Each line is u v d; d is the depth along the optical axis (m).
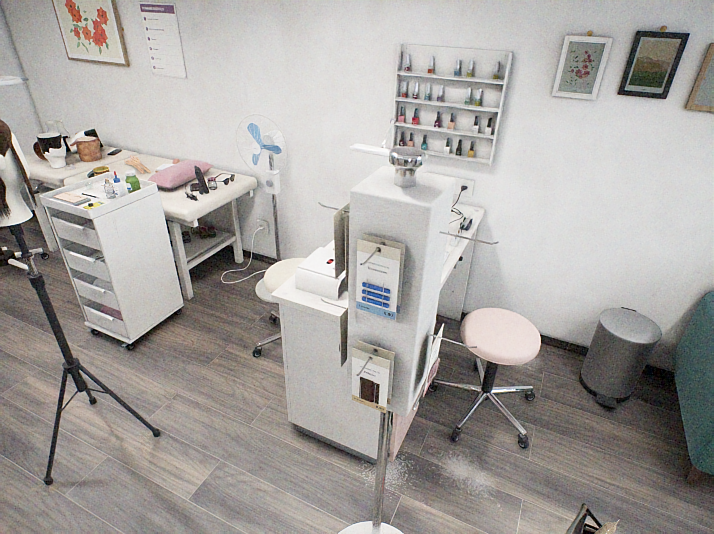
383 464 1.203
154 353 2.473
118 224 2.185
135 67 3.027
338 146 2.630
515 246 2.439
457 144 2.316
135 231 2.286
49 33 3.231
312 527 1.689
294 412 1.980
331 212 2.871
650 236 2.125
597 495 1.829
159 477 1.845
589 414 2.188
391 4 2.152
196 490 1.802
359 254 0.786
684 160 1.930
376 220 0.781
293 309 1.674
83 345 2.513
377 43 2.264
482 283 2.632
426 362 1.037
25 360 2.400
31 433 2.010
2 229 3.677
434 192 0.775
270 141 2.507
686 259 2.104
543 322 2.576
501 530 1.698
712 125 1.835
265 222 3.143
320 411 1.893
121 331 2.438
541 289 2.488
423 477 1.877
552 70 1.990
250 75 2.669
